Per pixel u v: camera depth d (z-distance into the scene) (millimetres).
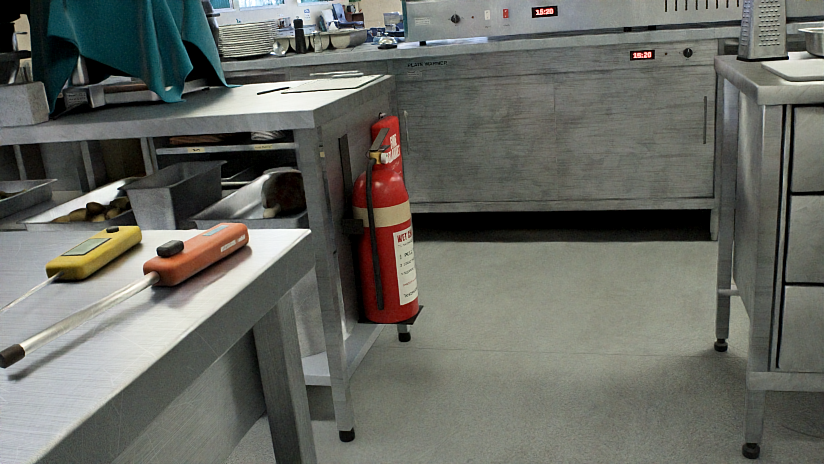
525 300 2809
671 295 2729
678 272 2936
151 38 2086
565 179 3315
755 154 1845
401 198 1894
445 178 3432
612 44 3064
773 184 1556
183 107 1990
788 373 1671
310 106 1752
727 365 2200
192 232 743
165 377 481
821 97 1443
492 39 3358
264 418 2151
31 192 2530
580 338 2464
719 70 1993
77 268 622
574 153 3270
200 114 1803
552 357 2355
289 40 3764
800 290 1590
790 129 1513
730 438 1849
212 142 3712
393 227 1894
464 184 3418
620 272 2993
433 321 2701
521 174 3337
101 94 2124
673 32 2960
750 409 1722
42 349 497
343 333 2127
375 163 1898
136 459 529
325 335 1908
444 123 3353
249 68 3463
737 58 1941
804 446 1784
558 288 2892
